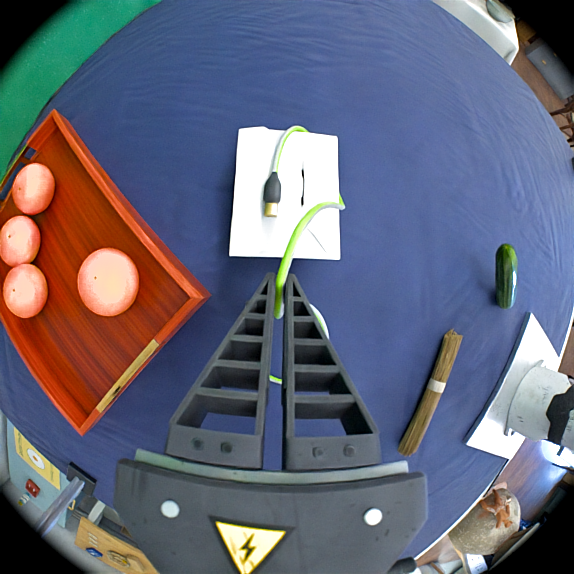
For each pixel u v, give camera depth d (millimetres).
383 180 296
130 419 263
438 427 312
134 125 261
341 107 290
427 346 305
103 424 258
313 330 122
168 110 266
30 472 475
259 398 87
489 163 321
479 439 310
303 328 125
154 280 260
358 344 294
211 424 276
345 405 91
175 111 267
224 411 100
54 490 491
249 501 54
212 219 275
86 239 249
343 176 291
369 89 295
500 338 324
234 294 278
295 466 68
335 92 290
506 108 336
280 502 55
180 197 270
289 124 283
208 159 273
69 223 245
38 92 202
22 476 463
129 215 224
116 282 204
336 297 290
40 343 239
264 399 87
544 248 343
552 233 349
